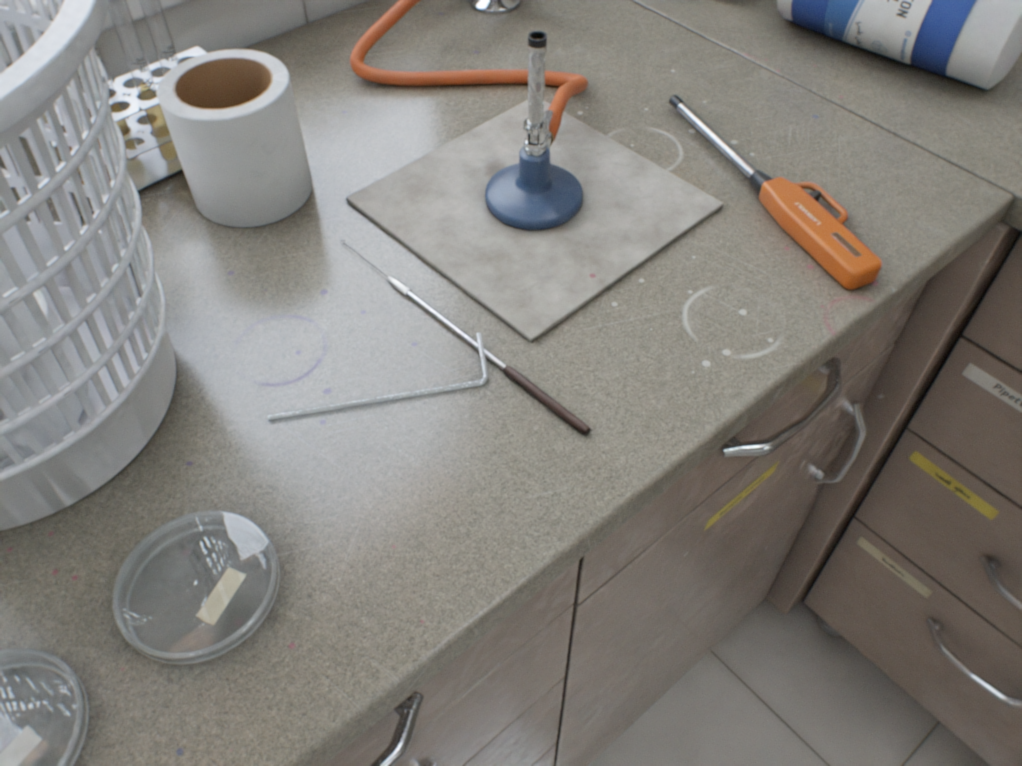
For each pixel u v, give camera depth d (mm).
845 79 842
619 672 963
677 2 943
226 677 464
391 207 712
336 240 693
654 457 555
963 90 828
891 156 761
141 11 778
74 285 437
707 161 758
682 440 563
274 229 702
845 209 695
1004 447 904
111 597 494
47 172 393
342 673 465
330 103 820
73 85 401
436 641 476
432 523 525
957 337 892
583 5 940
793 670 1377
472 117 803
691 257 677
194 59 678
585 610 724
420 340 622
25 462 479
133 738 444
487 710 709
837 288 654
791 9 871
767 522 1008
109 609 490
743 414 584
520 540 517
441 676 588
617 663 928
